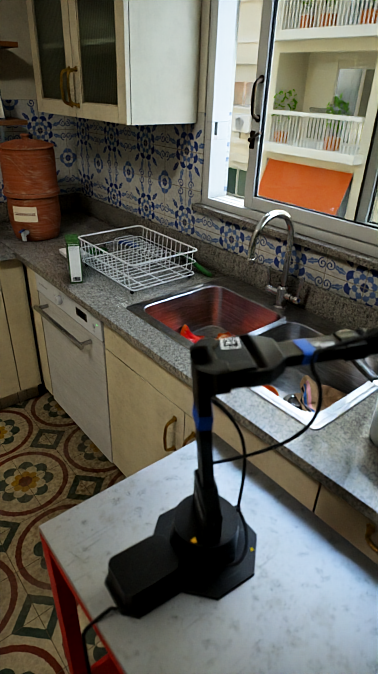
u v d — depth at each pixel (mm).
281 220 1589
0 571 1649
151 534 893
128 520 920
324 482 931
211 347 662
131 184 2236
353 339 621
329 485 922
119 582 750
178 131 1855
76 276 1729
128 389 1628
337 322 1500
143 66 1521
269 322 1607
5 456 2152
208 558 792
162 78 1584
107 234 2306
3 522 1832
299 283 1576
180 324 1726
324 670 691
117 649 709
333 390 1385
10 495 1952
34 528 1813
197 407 677
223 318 1792
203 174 1825
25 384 2405
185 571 818
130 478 1017
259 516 938
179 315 1706
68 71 1699
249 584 809
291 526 919
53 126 2441
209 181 1814
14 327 2226
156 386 1456
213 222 1856
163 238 2125
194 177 1864
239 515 928
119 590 752
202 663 695
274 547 876
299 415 1083
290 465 1059
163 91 1607
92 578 810
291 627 746
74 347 1920
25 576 1635
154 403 1503
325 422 1061
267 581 815
